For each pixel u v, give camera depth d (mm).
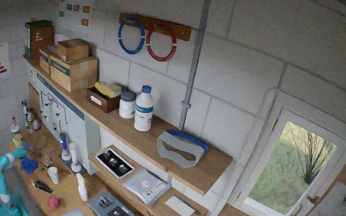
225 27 634
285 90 584
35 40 1196
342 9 395
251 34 593
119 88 911
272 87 606
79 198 1264
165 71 829
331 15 424
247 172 835
